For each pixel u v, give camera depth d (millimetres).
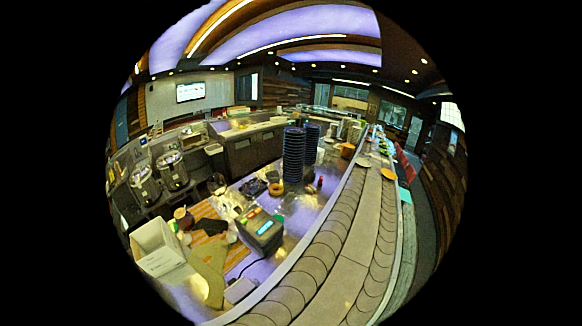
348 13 507
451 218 587
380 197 560
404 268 390
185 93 3743
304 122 3512
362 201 540
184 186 1250
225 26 1102
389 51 1245
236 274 366
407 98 4055
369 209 493
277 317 162
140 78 1172
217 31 1195
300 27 1133
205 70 3933
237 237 513
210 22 786
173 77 2963
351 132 1429
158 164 941
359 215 467
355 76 3886
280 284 253
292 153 768
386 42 977
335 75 4372
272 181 897
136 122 2200
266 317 160
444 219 847
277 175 915
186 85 3599
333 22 832
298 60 2973
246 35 1354
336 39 1636
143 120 2475
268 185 868
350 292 211
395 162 1754
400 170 1513
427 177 2165
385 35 768
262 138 2283
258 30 1224
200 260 371
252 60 3675
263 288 236
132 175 657
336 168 1121
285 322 148
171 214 1222
